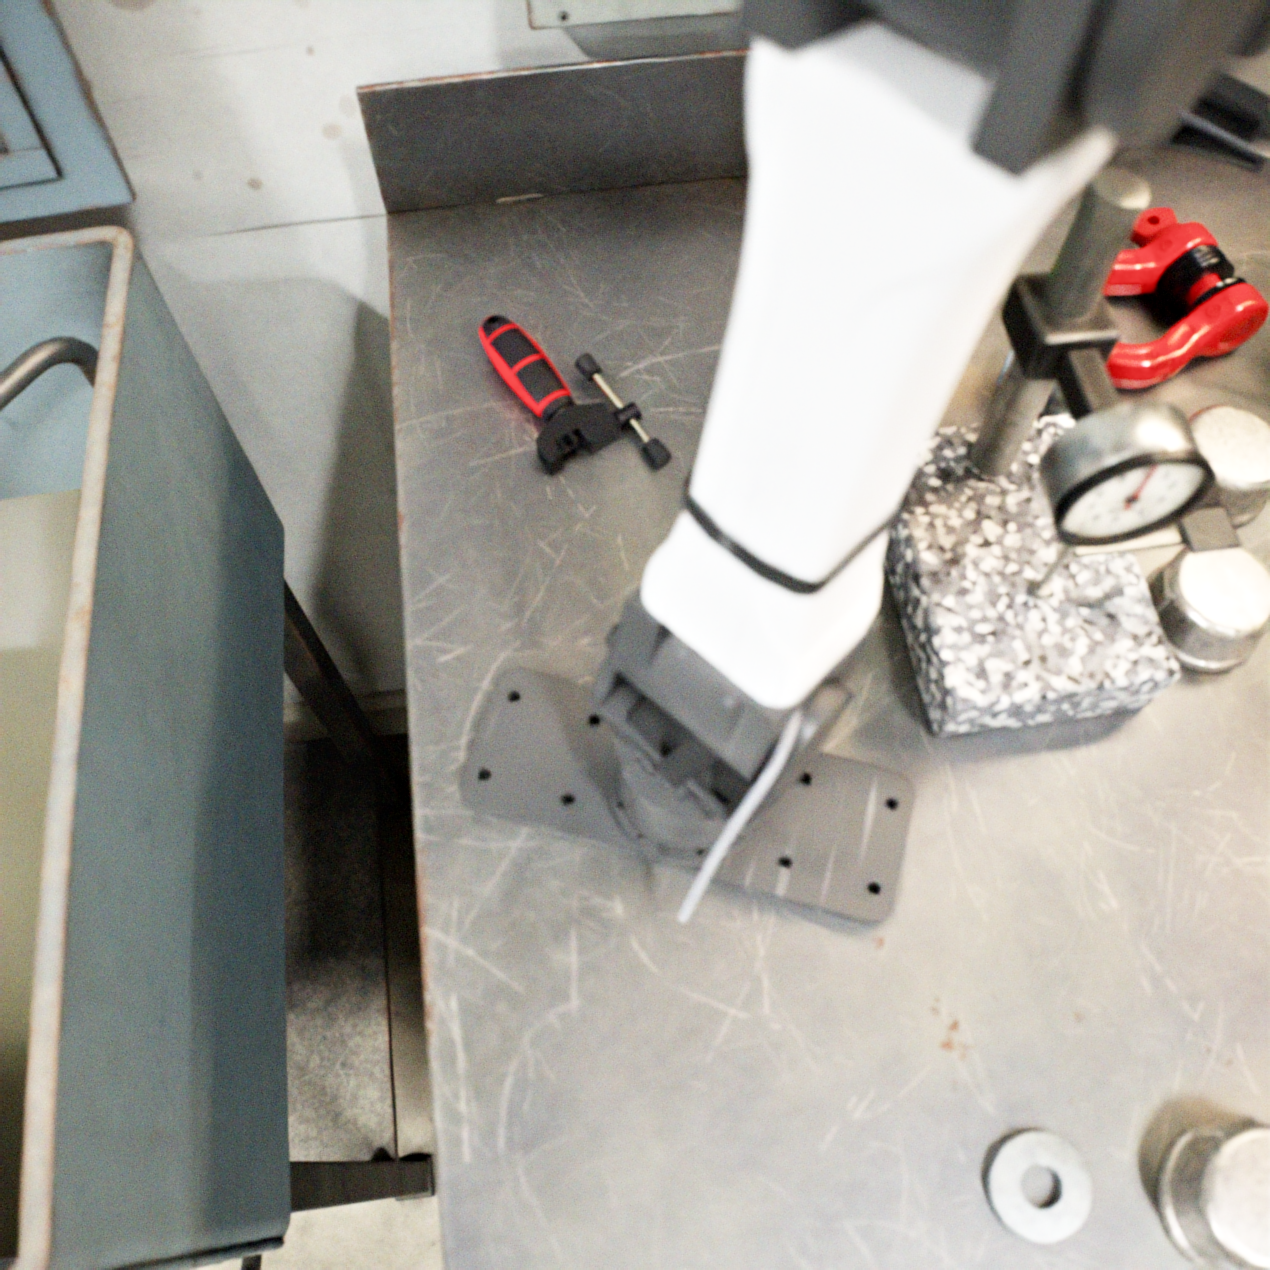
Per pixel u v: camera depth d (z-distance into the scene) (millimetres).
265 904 699
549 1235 410
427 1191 1197
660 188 670
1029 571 498
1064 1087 433
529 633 529
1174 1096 430
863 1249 407
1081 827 483
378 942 1161
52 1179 384
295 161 668
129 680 527
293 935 1164
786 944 461
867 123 199
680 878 475
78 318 651
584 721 497
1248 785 491
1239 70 380
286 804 1232
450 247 648
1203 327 579
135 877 502
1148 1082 433
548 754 490
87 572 500
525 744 492
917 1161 421
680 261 641
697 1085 436
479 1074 438
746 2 197
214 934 597
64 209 593
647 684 387
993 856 478
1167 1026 443
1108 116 171
